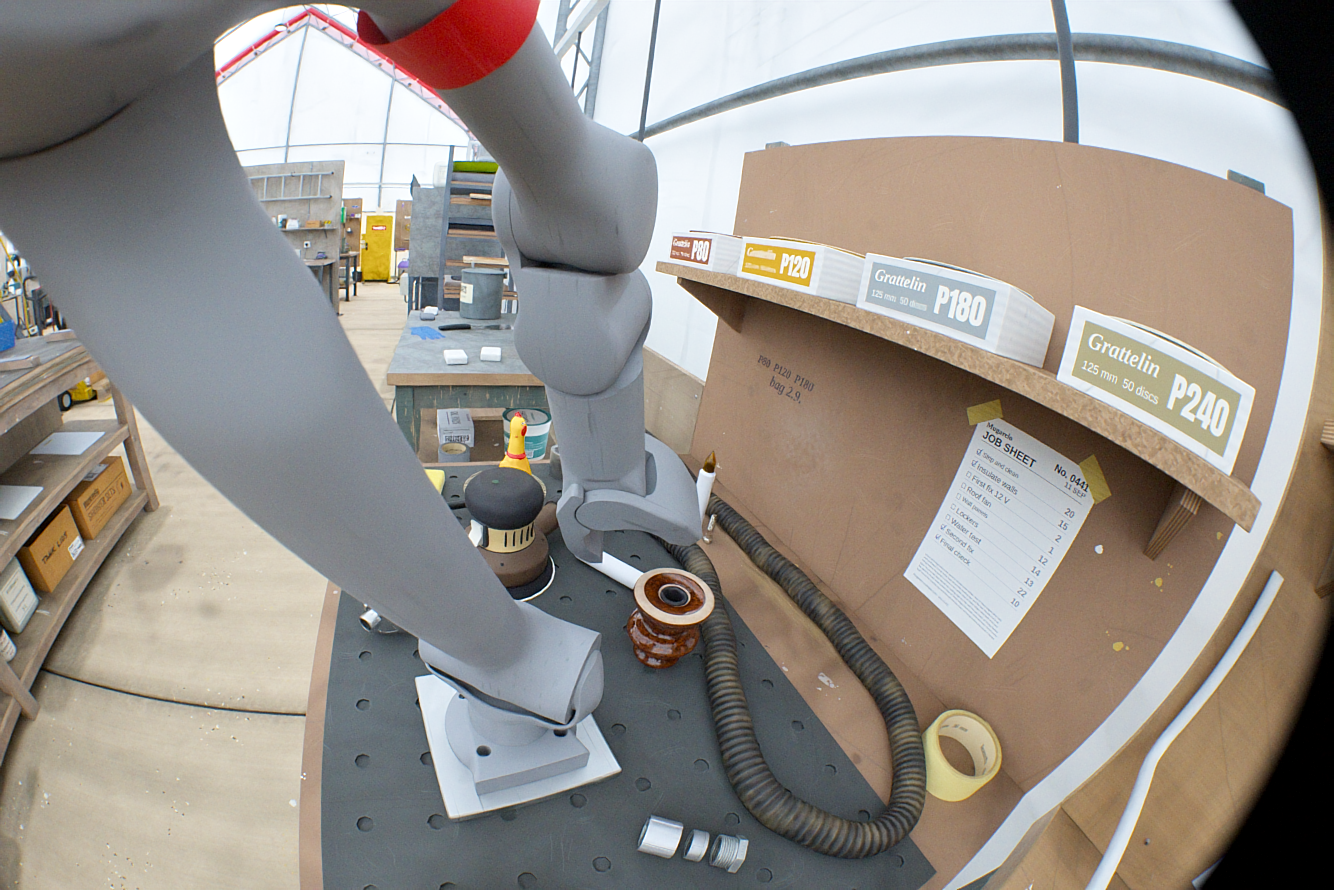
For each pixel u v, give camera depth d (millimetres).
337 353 78
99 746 546
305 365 71
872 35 680
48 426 1101
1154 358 117
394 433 103
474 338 1580
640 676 396
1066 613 236
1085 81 282
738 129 1231
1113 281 197
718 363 799
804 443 600
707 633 427
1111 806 106
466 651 178
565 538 368
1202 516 118
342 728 289
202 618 1152
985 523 337
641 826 253
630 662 412
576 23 1730
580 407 275
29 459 910
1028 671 260
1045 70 346
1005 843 356
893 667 406
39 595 742
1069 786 297
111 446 1243
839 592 524
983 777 223
